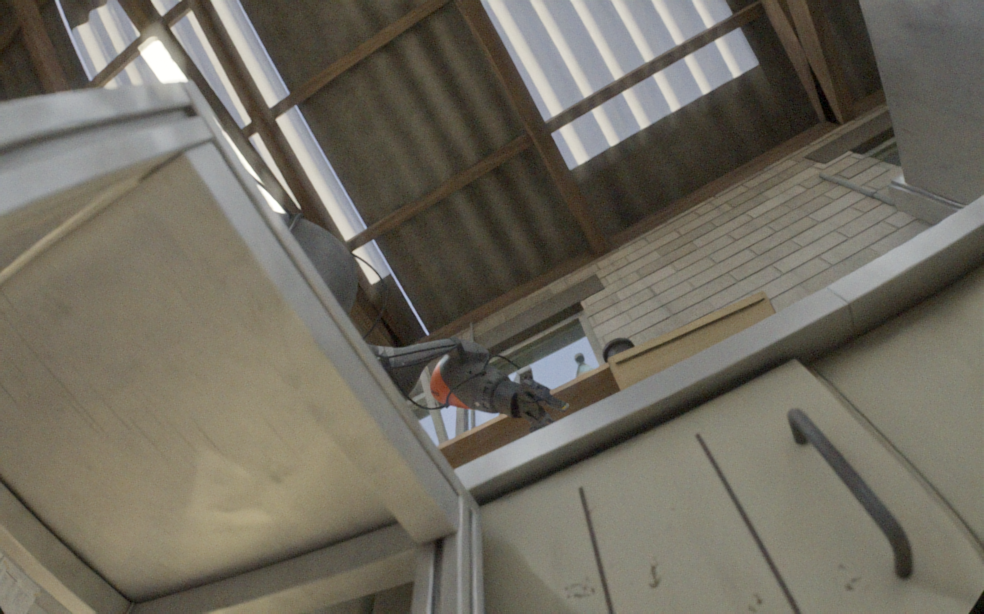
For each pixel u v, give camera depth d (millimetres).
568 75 2499
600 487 423
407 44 2584
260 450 391
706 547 331
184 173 263
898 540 236
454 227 2712
